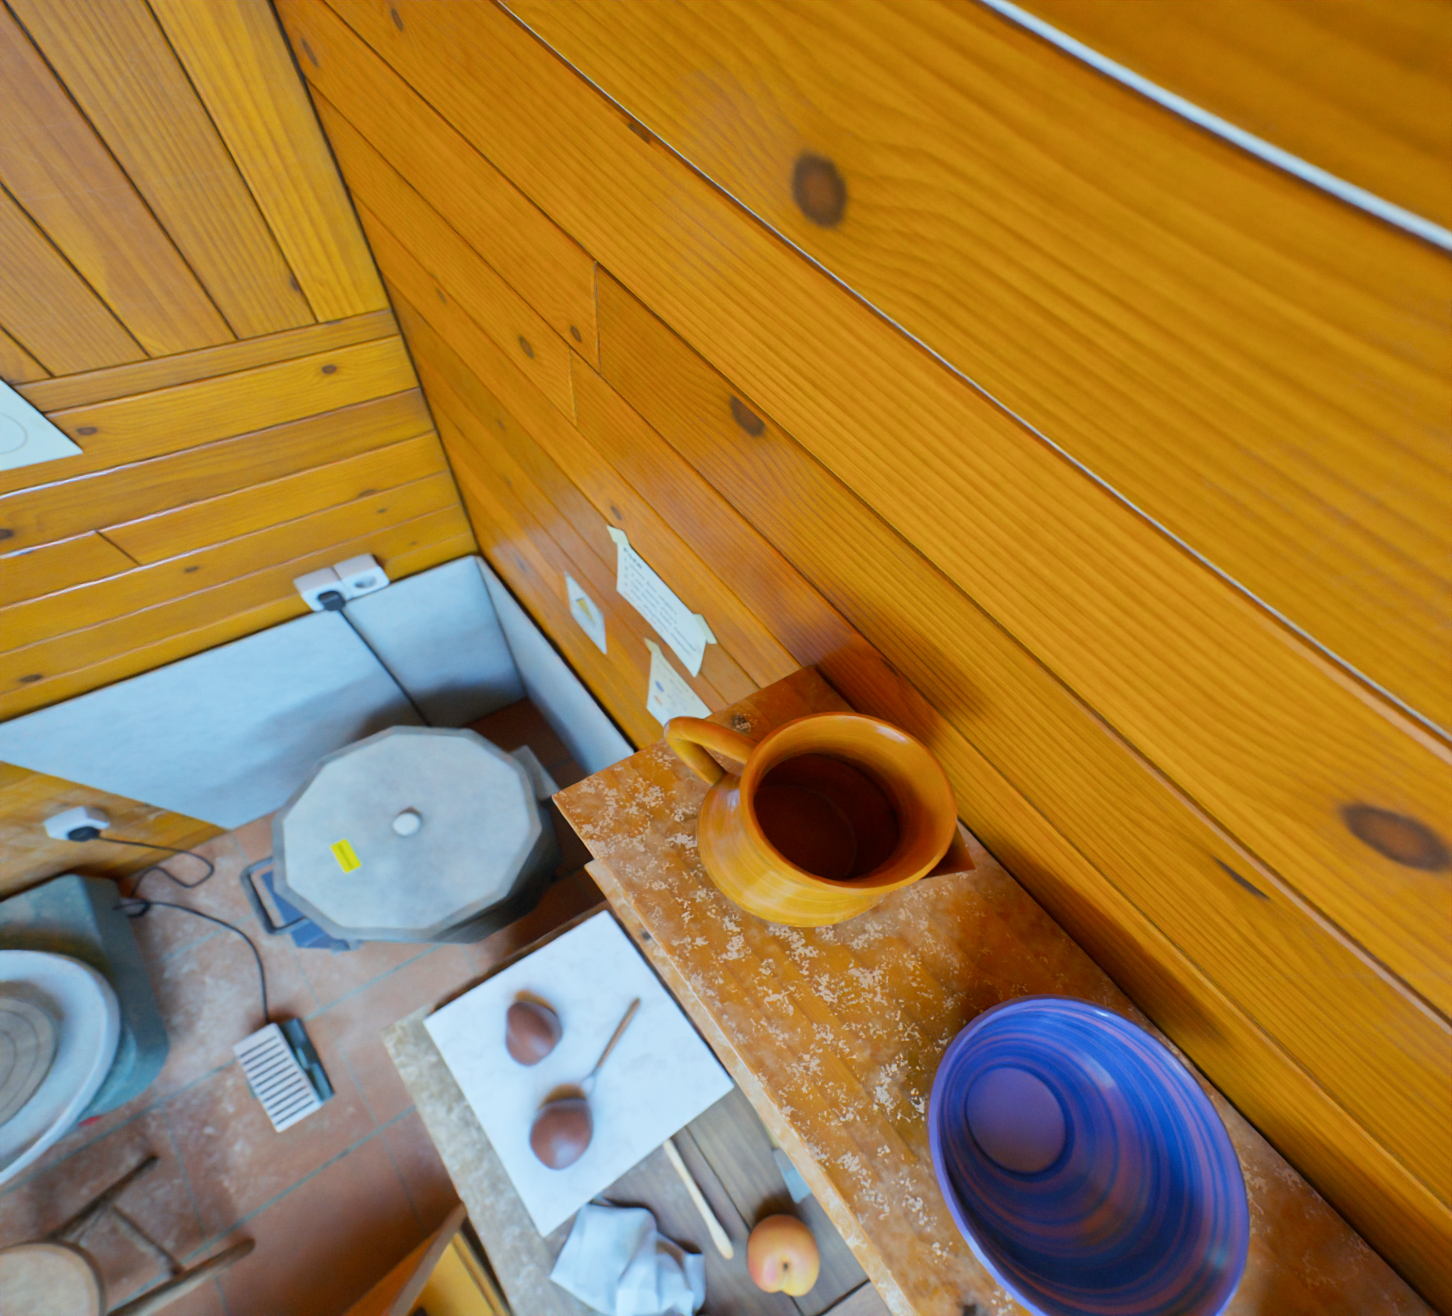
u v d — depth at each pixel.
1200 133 0.173
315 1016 1.699
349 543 1.189
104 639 1.094
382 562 1.278
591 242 0.416
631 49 0.305
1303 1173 0.372
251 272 0.766
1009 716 0.350
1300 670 0.221
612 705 1.193
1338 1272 0.353
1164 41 0.169
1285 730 0.236
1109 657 0.278
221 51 0.625
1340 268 0.165
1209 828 0.287
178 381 0.822
